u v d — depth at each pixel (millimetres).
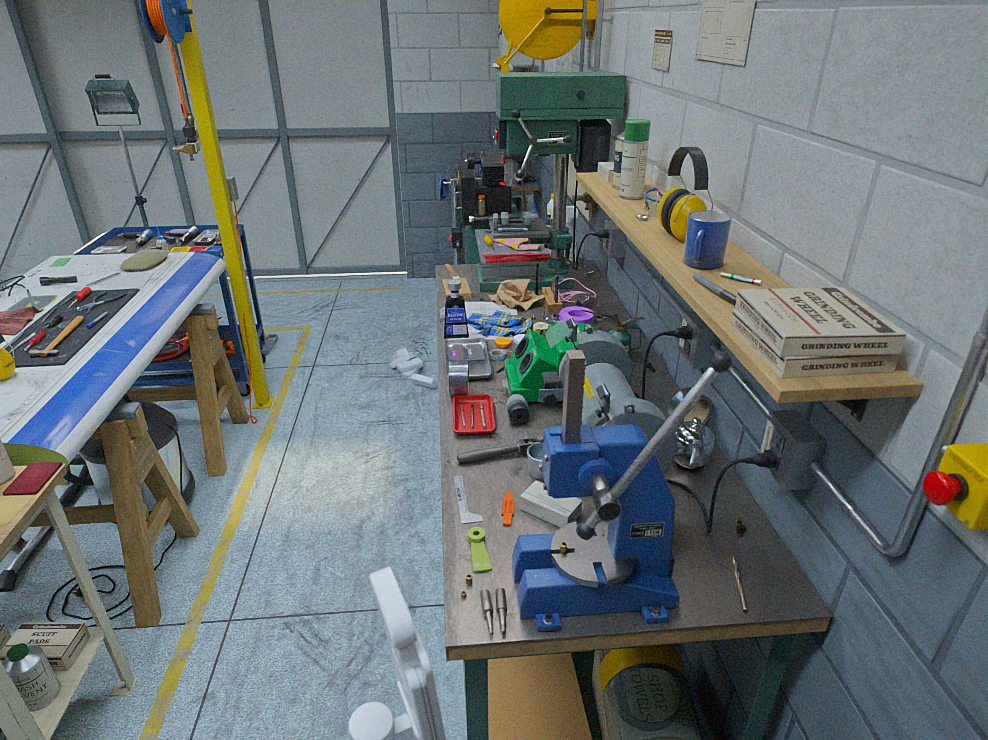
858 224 986
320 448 3022
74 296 2432
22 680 1563
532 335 1705
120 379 1984
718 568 1169
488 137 4529
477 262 3570
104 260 2831
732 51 1363
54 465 1590
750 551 1206
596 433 978
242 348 3459
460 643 1030
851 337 849
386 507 2658
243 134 4445
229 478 2826
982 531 780
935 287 837
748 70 1305
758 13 1255
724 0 1389
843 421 1046
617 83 2062
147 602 2120
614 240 2194
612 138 2328
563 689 1662
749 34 1288
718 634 1076
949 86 799
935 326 840
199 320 2673
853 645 1043
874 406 966
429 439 3084
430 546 2462
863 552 1007
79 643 1762
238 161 4563
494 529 1259
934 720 873
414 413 3287
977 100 759
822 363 868
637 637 1061
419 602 2227
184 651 2055
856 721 1046
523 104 2067
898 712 944
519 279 2247
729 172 1411
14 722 1435
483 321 2082
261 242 4854
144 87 4287
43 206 4531
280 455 2974
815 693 1162
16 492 1502
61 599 2241
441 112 4423
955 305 806
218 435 2796
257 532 2530
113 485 2016
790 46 1149
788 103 1164
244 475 2845
